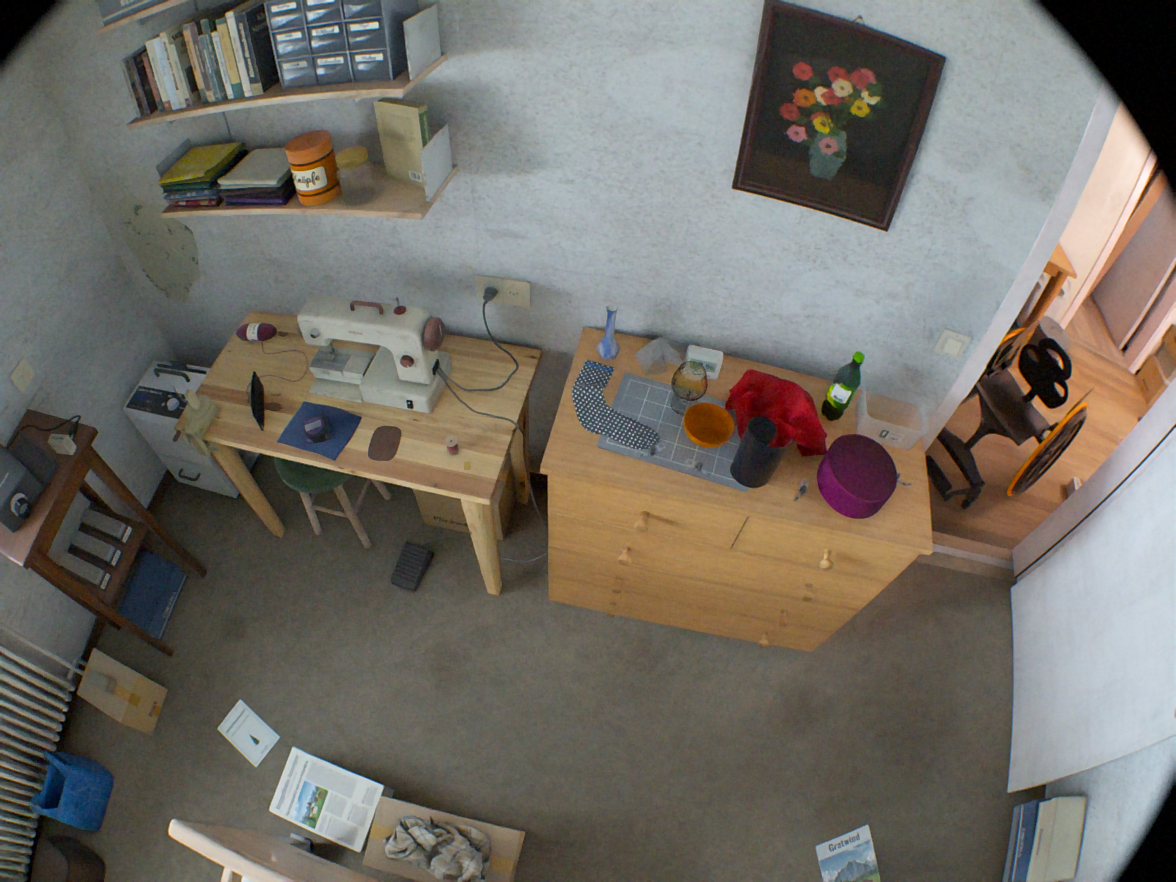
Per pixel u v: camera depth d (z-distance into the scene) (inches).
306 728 75.40
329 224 60.79
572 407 59.50
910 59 31.10
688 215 50.92
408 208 47.75
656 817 69.84
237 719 75.35
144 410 75.10
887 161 39.51
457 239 59.61
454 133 48.75
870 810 68.04
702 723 76.14
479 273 63.00
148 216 62.95
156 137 51.80
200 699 76.51
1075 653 60.66
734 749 74.10
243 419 64.81
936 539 89.14
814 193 44.69
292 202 49.50
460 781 72.51
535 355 68.76
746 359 63.83
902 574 86.19
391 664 80.51
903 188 40.72
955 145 35.72
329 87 38.56
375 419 64.41
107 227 65.50
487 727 76.29
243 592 85.41
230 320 78.70
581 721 76.69
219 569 87.24
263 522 86.71
